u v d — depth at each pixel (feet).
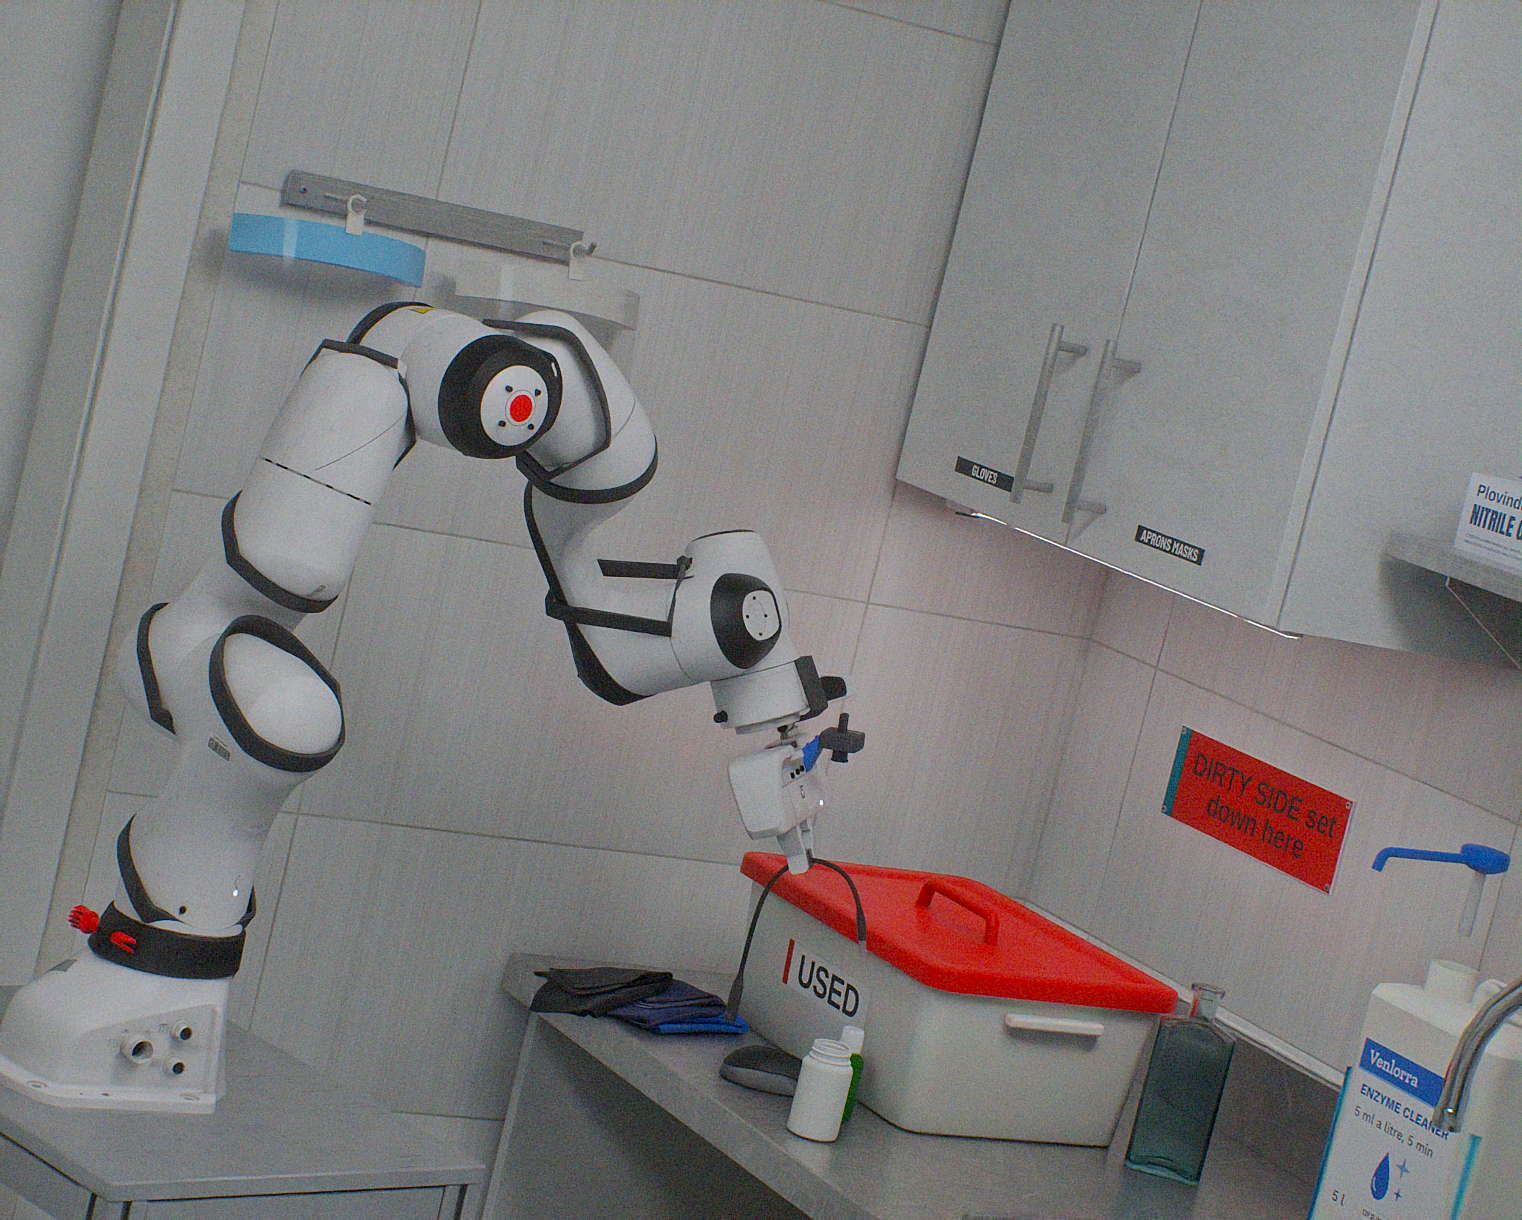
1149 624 13.638
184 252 11.840
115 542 11.951
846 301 13.092
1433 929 12.167
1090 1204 11.569
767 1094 11.930
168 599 12.130
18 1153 9.981
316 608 10.509
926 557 13.495
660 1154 13.379
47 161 12.093
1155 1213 11.645
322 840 12.594
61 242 12.177
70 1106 10.217
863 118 12.958
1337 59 11.500
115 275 11.794
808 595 13.292
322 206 12.027
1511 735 11.982
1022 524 12.569
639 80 12.514
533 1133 13.104
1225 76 11.959
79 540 11.891
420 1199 10.462
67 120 12.094
